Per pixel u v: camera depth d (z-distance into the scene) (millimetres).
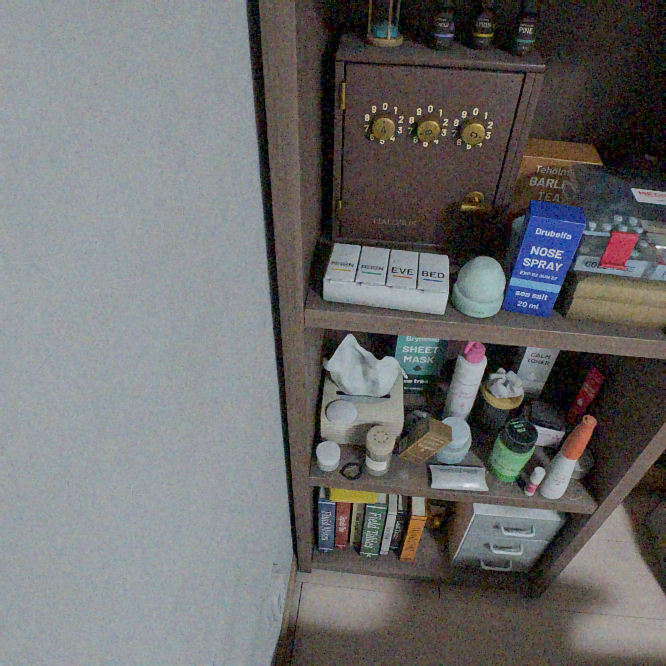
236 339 507
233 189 448
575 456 811
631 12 613
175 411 357
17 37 169
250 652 738
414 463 931
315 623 1146
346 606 1174
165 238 313
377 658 1097
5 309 179
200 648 469
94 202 230
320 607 1171
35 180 188
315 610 1166
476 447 964
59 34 192
